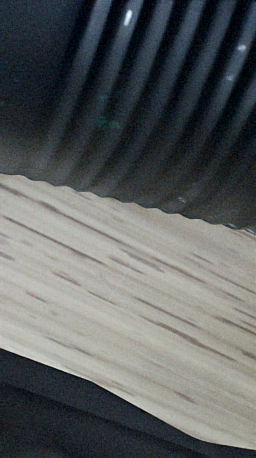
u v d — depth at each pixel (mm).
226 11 154
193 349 251
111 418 83
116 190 186
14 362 83
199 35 156
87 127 168
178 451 82
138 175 179
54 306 245
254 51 158
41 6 153
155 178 178
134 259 248
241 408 253
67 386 83
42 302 245
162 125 167
